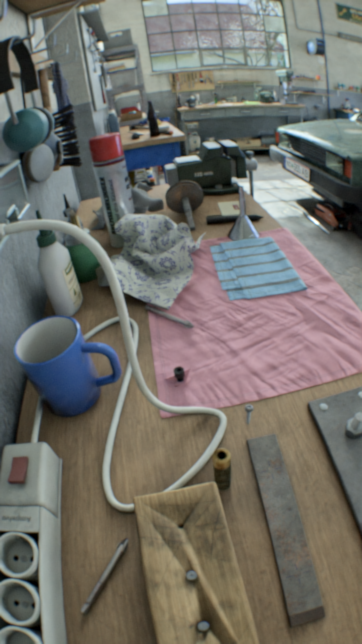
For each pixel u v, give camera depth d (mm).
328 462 295
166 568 204
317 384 370
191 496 250
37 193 618
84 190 1952
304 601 192
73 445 349
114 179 598
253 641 148
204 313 494
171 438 345
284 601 199
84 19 1357
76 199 1014
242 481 297
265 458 307
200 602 180
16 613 180
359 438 299
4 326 415
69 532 270
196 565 204
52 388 342
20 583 192
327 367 387
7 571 200
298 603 191
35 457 291
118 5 3187
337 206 3004
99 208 919
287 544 237
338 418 323
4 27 373
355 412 324
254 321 467
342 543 229
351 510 249
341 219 2539
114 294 249
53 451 344
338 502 261
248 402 368
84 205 967
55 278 481
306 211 2935
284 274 538
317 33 3671
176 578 197
